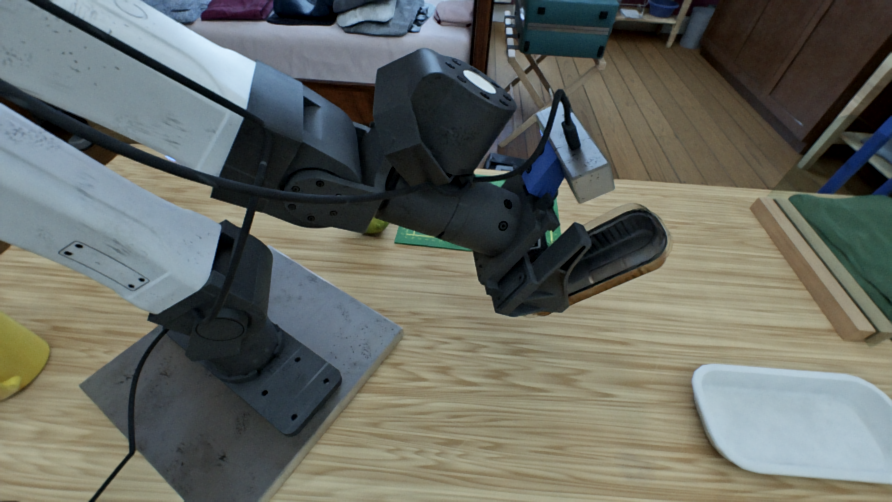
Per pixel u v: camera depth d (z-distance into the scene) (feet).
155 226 0.803
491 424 1.220
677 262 1.733
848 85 6.063
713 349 1.438
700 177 6.421
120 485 1.068
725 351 1.434
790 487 1.133
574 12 5.123
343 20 4.817
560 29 5.283
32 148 0.657
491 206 0.926
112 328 1.394
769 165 6.757
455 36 4.845
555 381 1.327
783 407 1.287
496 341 1.423
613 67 9.464
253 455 1.080
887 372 1.402
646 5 10.975
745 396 1.308
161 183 1.960
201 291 0.861
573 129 0.785
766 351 1.441
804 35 6.926
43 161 0.663
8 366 1.172
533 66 7.445
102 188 0.737
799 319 1.547
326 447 1.155
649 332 1.477
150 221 0.798
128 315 1.433
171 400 1.173
